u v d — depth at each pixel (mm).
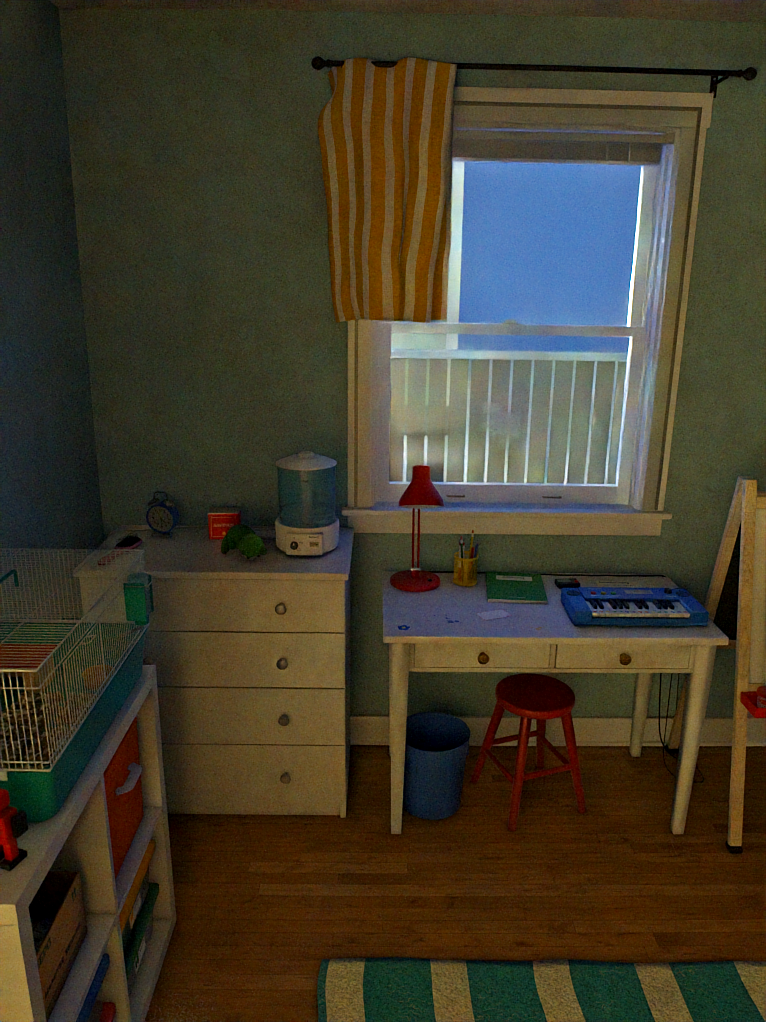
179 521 2698
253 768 2440
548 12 2243
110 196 2400
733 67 2315
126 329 2514
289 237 2440
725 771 2786
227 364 2549
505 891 2217
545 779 2731
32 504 2140
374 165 2282
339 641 2320
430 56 2300
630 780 2730
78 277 2447
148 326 2512
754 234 2450
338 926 2086
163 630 2305
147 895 1955
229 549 2391
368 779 2718
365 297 2351
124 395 2574
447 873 2283
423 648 2270
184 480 2657
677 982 1912
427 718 2645
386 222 2315
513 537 2727
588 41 2292
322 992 1875
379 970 1939
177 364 2547
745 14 2217
